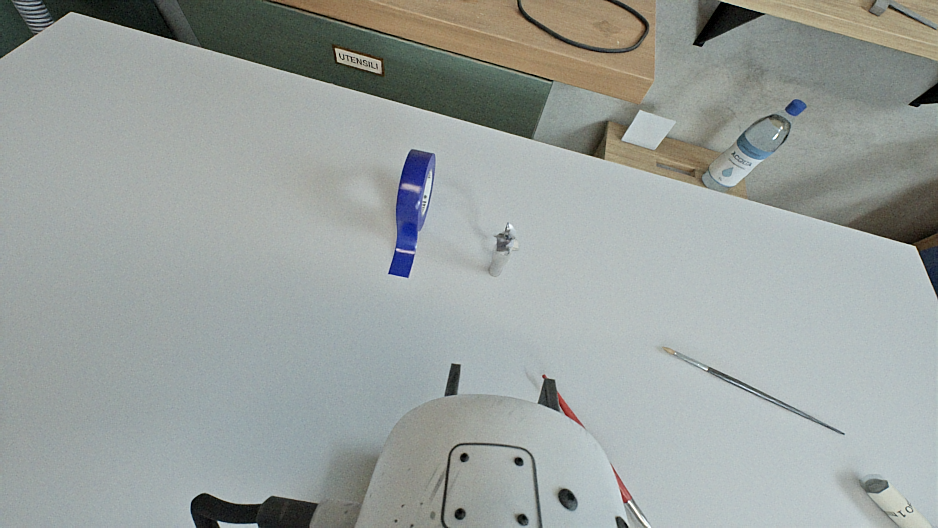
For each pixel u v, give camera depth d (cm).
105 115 34.3
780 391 29.5
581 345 29.3
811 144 98.8
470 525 7.8
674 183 39.1
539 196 36.0
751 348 31.0
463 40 48.6
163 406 23.9
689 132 105.0
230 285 28.1
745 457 26.8
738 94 92.8
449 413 10.8
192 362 25.3
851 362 31.5
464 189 35.3
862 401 29.9
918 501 26.8
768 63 85.4
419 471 9.3
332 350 26.8
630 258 33.8
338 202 32.9
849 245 37.9
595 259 33.3
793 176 108.2
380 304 28.9
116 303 26.5
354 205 32.9
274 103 37.5
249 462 23.0
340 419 24.7
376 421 25.0
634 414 27.3
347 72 57.7
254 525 21.6
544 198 36.0
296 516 9.6
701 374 29.4
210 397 24.4
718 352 30.4
